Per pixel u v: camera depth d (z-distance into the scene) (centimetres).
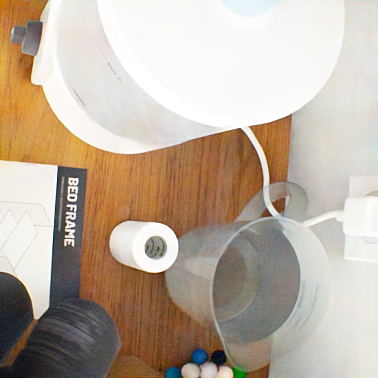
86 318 8.9
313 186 63.3
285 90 36.2
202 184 60.4
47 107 53.7
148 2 32.3
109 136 48.1
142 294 57.2
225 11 33.7
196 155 60.2
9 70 52.2
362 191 54.3
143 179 57.6
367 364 51.5
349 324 54.7
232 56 34.3
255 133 63.3
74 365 8.5
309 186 64.0
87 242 55.0
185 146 59.7
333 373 55.8
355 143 57.4
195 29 33.3
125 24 31.9
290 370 62.7
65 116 51.0
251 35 34.8
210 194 60.8
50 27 46.5
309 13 37.0
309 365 59.6
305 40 36.8
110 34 32.9
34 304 52.4
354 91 58.3
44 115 53.6
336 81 61.4
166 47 32.7
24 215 52.3
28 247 52.3
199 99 33.7
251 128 63.1
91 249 55.2
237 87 34.6
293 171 67.3
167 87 32.9
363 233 50.2
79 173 54.7
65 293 53.7
